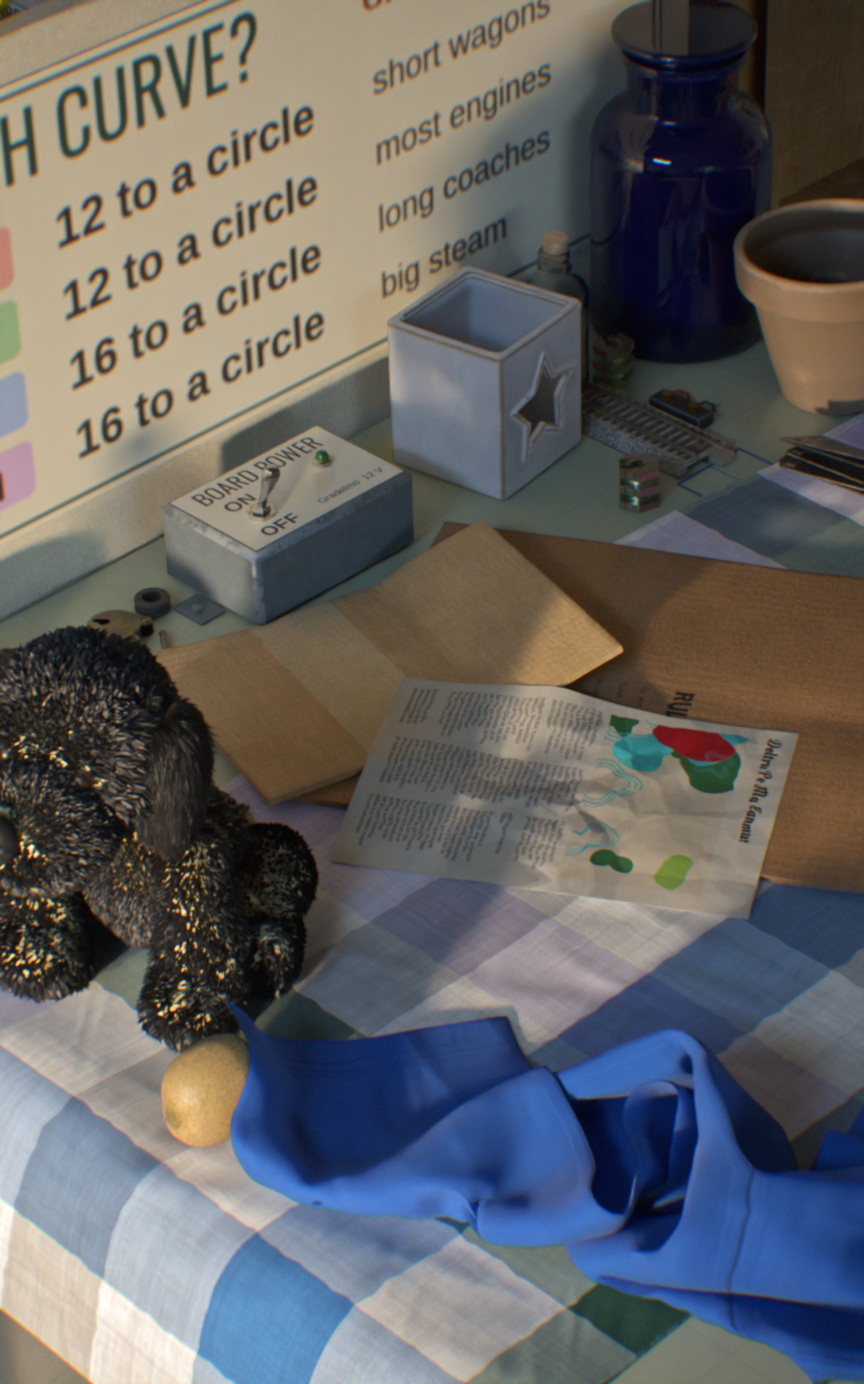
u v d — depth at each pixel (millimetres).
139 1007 1699
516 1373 1519
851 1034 1693
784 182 3936
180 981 1694
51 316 1939
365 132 2056
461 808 1837
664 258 2155
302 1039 1703
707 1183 1539
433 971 1741
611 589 1996
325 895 1791
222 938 1689
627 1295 1559
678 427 2124
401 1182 1583
